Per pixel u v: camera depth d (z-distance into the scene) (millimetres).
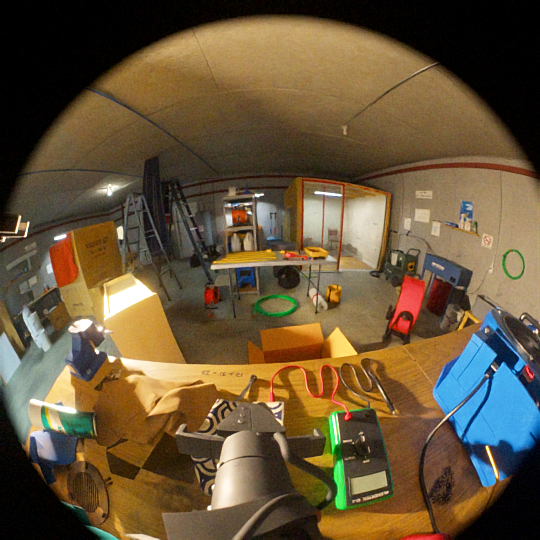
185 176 3832
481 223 1103
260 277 3536
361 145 2114
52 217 1312
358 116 1193
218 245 5725
